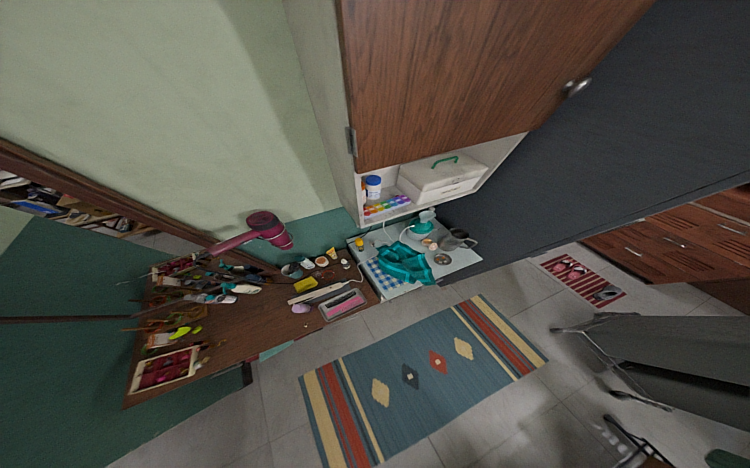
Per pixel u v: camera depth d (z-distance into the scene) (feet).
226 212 1.558
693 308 4.486
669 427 3.271
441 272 2.511
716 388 2.487
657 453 2.803
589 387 3.644
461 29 0.596
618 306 4.576
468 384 3.729
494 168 1.700
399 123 0.825
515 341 4.172
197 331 2.461
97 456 1.734
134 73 0.738
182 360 2.261
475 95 0.845
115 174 1.018
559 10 0.656
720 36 0.769
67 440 1.641
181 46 0.723
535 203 1.729
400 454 3.184
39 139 0.799
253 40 0.778
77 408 1.776
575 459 3.082
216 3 0.668
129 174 1.043
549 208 1.649
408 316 4.602
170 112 0.879
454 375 3.828
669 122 0.961
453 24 0.576
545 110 1.143
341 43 0.532
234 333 2.450
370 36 0.527
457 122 0.953
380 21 0.507
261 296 2.761
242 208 1.586
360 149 0.872
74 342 1.980
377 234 2.975
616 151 1.159
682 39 0.834
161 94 0.816
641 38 0.912
